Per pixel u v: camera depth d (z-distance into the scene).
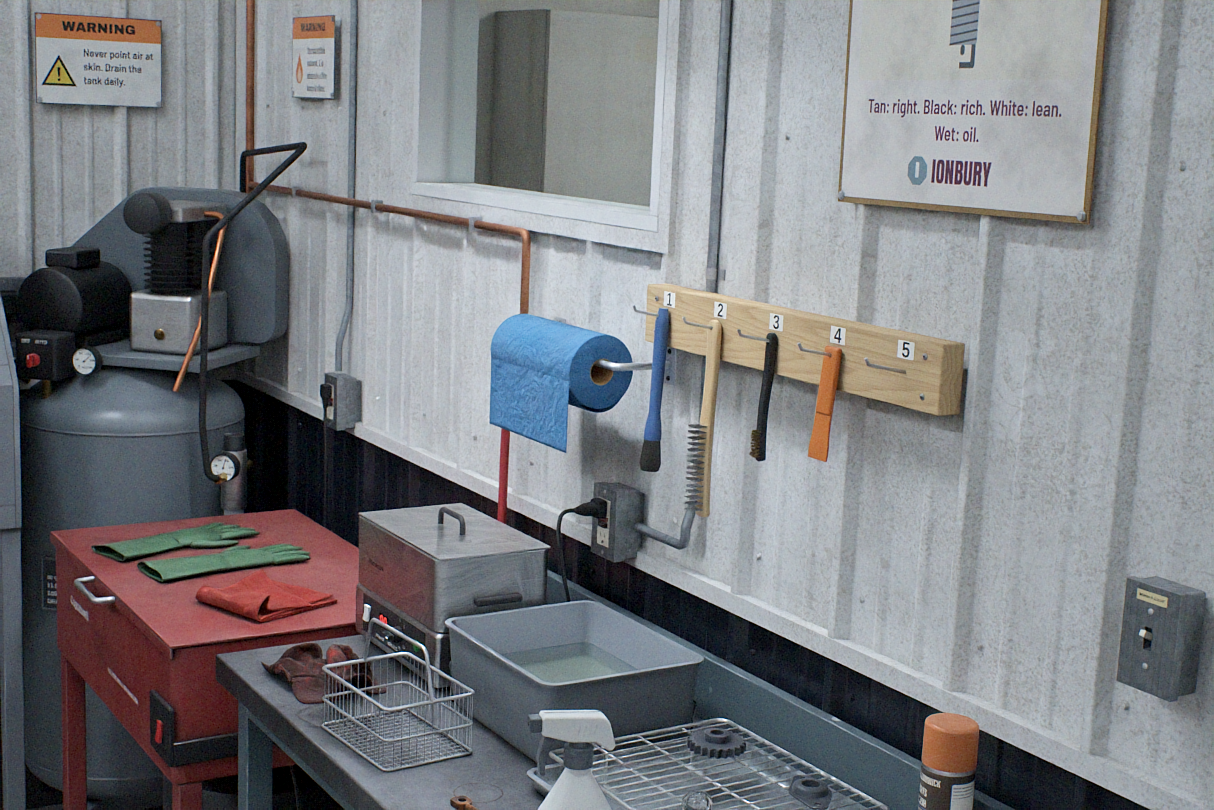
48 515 3.689
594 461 2.843
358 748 2.351
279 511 3.667
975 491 2.053
